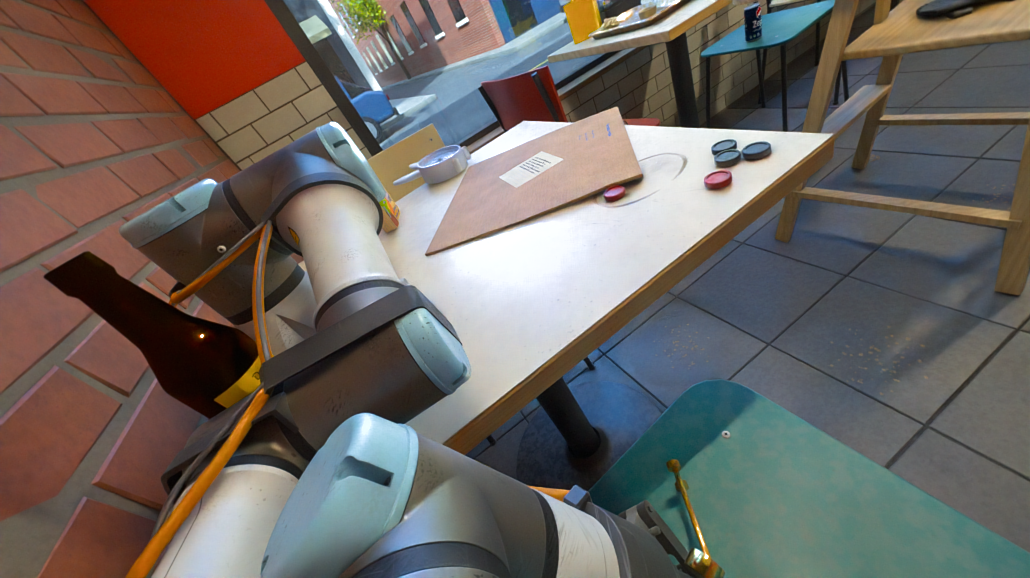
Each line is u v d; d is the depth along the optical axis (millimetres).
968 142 1271
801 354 977
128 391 397
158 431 398
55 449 308
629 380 1131
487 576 112
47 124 562
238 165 1288
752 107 2093
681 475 469
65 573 266
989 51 1590
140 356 438
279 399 222
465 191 711
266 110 1266
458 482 143
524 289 404
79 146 591
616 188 471
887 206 972
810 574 361
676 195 417
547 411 848
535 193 567
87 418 345
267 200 348
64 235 453
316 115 1332
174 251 336
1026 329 818
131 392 401
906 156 1342
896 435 776
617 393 1098
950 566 330
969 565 326
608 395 1104
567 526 170
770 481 428
